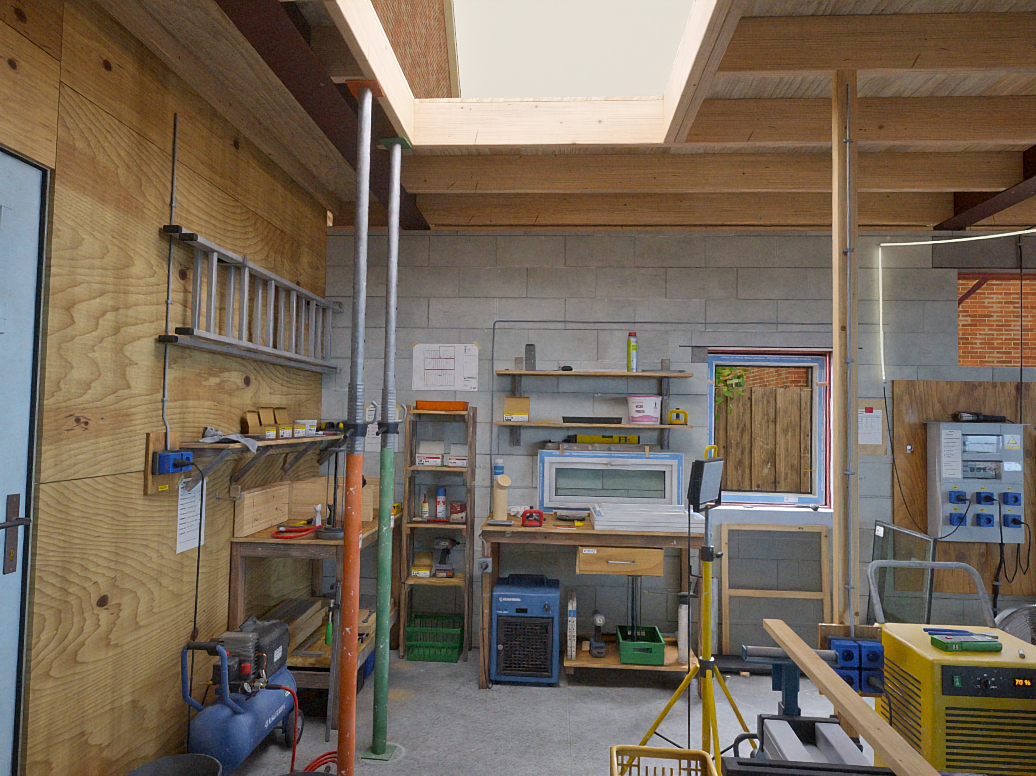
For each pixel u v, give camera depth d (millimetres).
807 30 2359
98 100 2223
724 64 2373
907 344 4131
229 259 2877
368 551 4294
